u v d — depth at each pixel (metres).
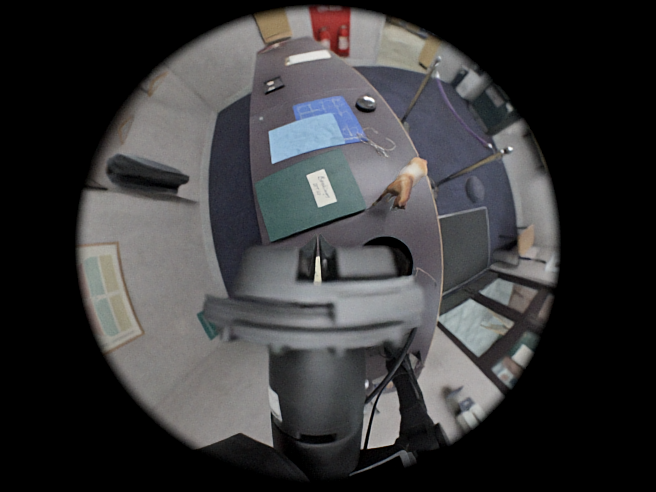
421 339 0.335
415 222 0.313
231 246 1.419
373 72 0.851
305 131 0.326
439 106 0.769
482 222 0.907
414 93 0.820
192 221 1.155
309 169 0.323
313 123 0.320
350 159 0.323
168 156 0.674
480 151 0.735
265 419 0.287
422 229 0.311
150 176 0.410
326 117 0.311
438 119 0.841
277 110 0.332
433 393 0.237
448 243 1.052
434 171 1.001
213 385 0.460
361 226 0.338
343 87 0.283
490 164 0.712
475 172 0.843
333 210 0.326
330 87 0.291
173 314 0.660
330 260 0.051
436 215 0.299
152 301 0.488
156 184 0.546
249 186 1.317
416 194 0.304
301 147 0.335
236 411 0.295
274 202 0.345
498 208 0.787
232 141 1.305
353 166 0.324
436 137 0.915
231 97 1.111
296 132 0.331
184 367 0.473
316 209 0.331
